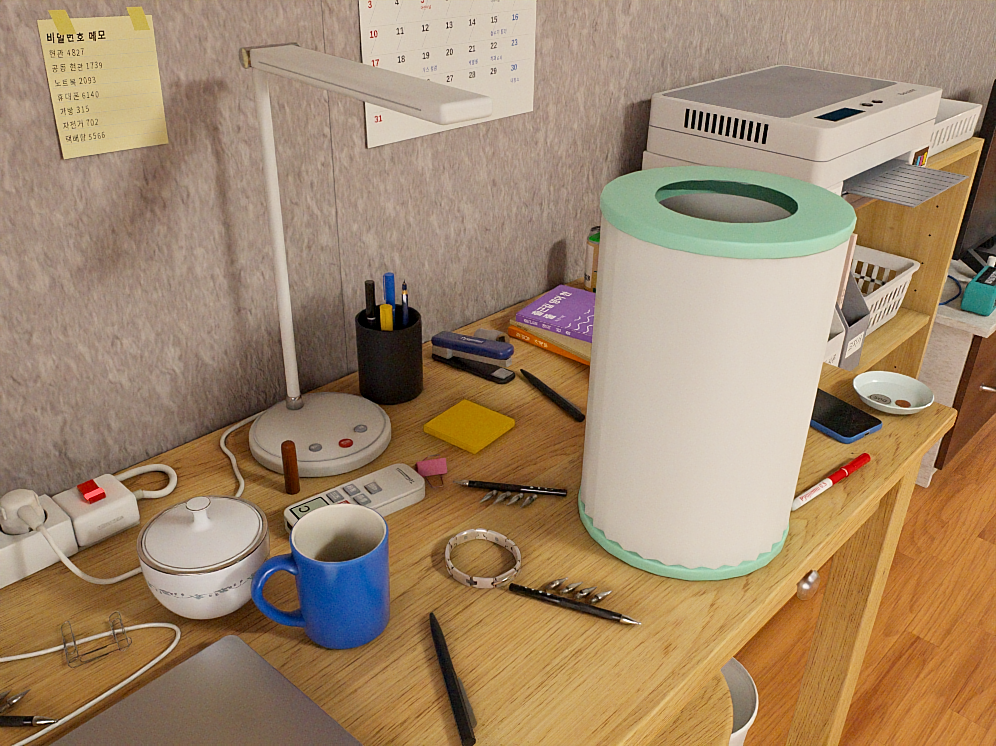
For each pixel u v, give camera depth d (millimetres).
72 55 808
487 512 915
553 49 1264
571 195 1409
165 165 908
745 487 787
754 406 748
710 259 684
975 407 2209
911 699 1637
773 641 1757
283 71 793
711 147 1350
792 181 815
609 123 1416
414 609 791
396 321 1127
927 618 1820
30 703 694
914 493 2197
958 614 1832
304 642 755
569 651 751
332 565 699
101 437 961
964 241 2188
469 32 1138
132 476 954
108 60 832
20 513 801
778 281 694
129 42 840
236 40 917
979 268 2230
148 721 659
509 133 1258
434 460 967
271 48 837
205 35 891
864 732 1571
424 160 1160
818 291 719
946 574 1939
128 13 831
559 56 1278
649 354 746
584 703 704
